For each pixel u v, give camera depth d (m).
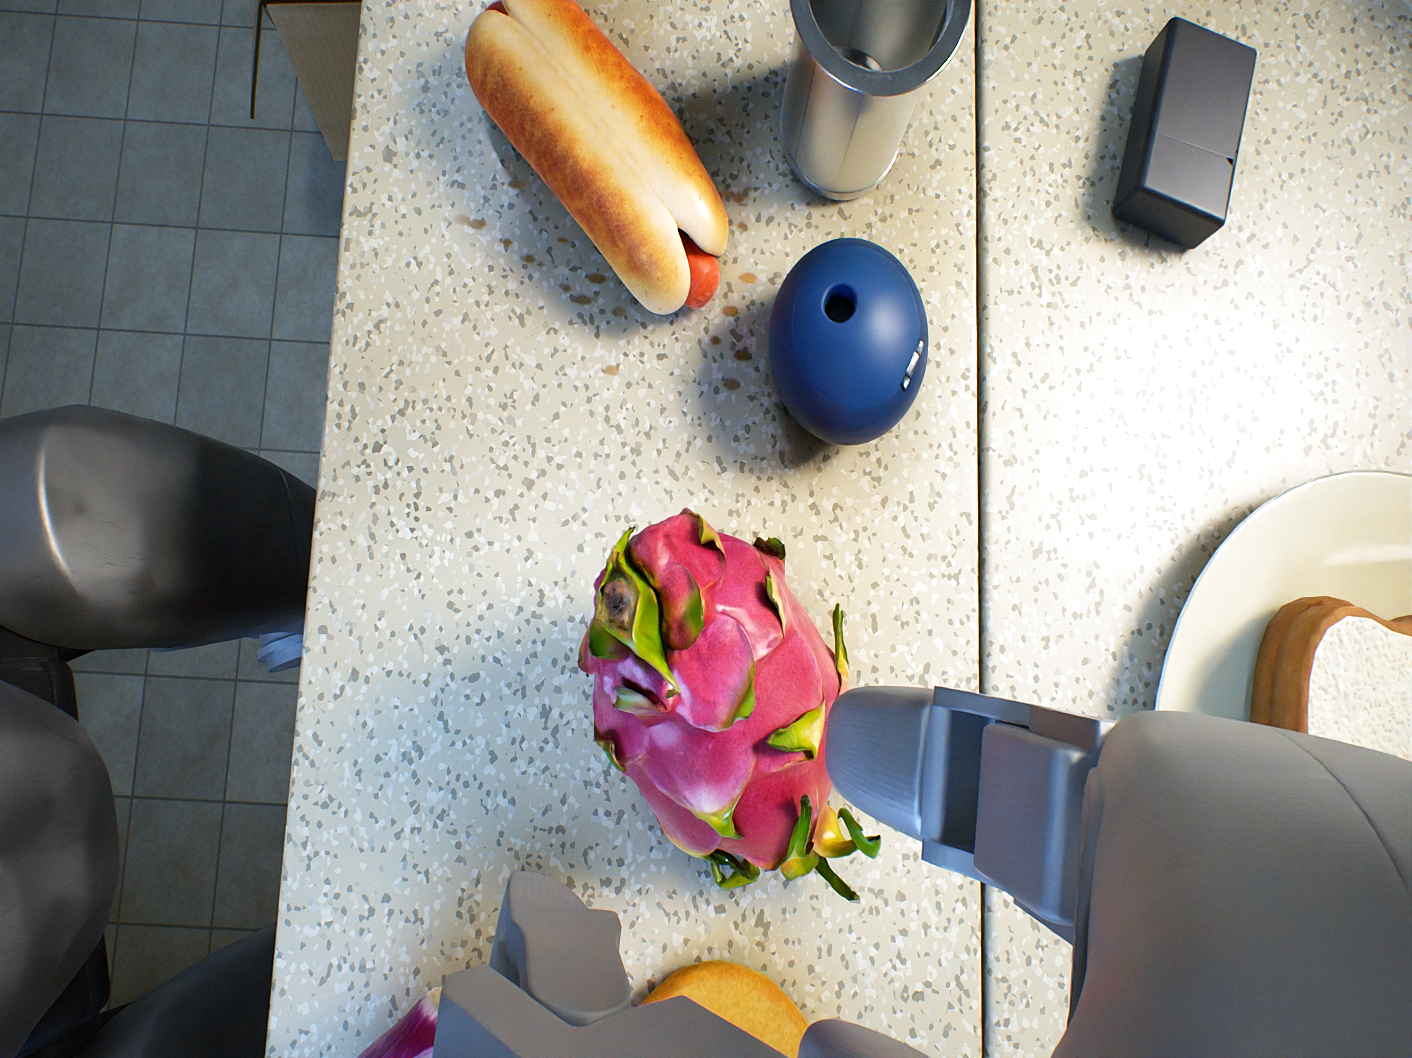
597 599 0.184
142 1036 0.331
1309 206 0.310
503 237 0.301
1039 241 0.306
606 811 0.278
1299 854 0.051
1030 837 0.112
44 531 0.332
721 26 0.313
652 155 0.265
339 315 0.296
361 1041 0.267
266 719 1.003
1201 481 0.297
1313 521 0.283
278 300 1.066
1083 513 0.294
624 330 0.298
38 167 1.078
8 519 0.328
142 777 0.991
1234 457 0.298
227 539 0.421
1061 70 0.314
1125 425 0.298
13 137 1.082
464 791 0.277
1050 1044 0.272
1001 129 0.311
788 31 0.313
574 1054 0.065
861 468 0.294
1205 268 0.306
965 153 0.309
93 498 0.353
